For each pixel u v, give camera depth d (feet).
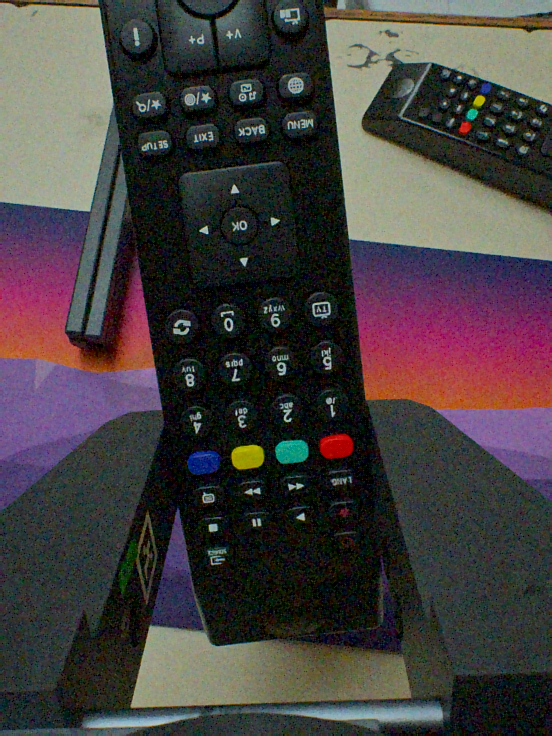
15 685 0.257
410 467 0.418
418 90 1.143
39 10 1.264
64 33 1.246
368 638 0.889
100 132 1.171
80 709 0.281
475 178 1.159
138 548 0.390
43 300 1.046
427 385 1.014
